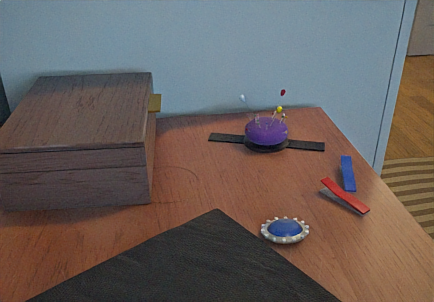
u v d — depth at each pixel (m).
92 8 0.593
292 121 0.633
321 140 0.583
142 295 0.358
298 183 0.497
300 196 0.475
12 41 0.601
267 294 0.357
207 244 0.409
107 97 0.524
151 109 0.498
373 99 0.718
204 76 0.661
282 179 0.504
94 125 0.460
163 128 0.620
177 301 0.352
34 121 0.470
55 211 0.458
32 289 0.367
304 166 0.528
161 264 0.388
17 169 0.434
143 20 0.609
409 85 3.063
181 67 0.650
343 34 0.657
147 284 0.368
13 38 0.599
